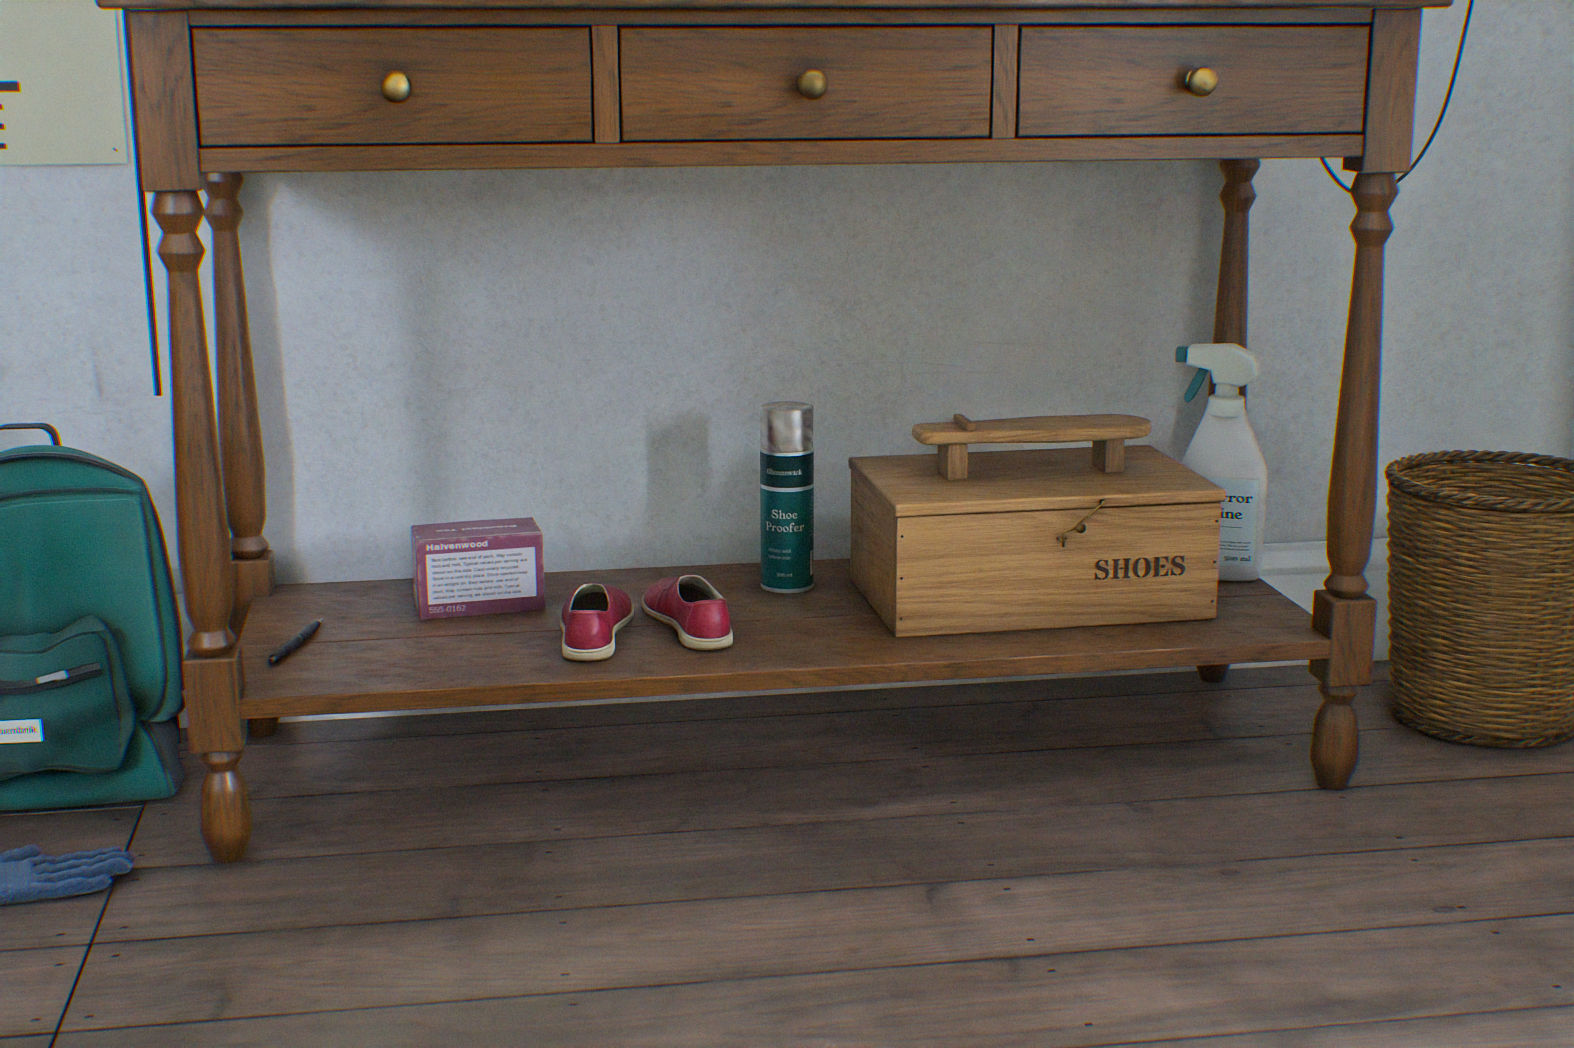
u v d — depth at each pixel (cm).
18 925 175.2
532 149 175.1
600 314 221.5
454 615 207.6
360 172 213.4
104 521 195.5
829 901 179.7
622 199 218.7
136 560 196.6
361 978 165.5
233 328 208.4
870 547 210.2
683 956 169.2
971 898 180.2
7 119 206.2
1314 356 236.7
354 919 176.2
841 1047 154.4
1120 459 209.7
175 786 202.7
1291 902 179.3
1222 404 216.4
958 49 178.9
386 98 169.7
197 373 175.7
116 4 164.5
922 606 200.3
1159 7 179.2
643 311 222.2
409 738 220.0
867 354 227.6
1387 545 223.0
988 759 213.6
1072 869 186.2
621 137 177.0
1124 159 184.1
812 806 201.1
